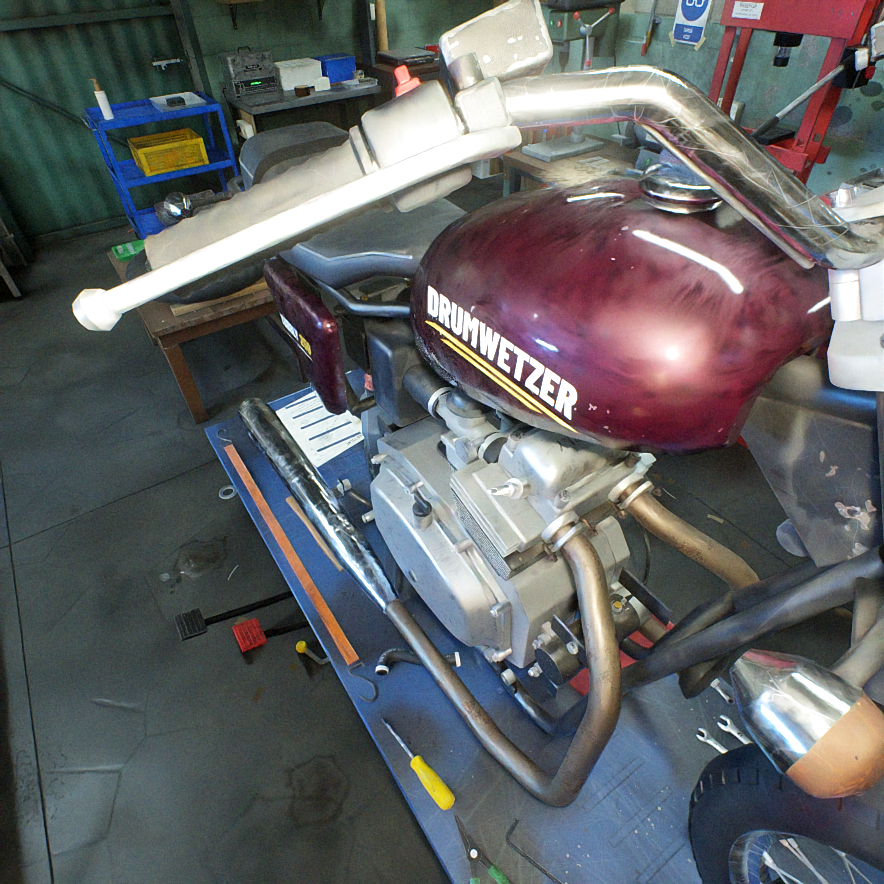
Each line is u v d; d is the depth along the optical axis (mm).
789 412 418
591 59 2479
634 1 2428
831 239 269
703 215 414
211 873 1333
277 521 1438
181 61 3856
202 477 2296
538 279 430
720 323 365
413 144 249
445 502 849
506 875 894
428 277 577
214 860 1352
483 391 523
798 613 445
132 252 2696
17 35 3433
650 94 247
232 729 1571
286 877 1323
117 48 3720
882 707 1561
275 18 3862
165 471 2328
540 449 642
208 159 3843
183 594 1895
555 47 2858
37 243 4024
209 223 268
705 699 1083
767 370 374
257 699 1628
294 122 4292
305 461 1253
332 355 863
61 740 1564
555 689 860
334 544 1111
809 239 271
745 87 2198
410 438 970
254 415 1348
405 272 721
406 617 1010
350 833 1383
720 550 682
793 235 272
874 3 1617
